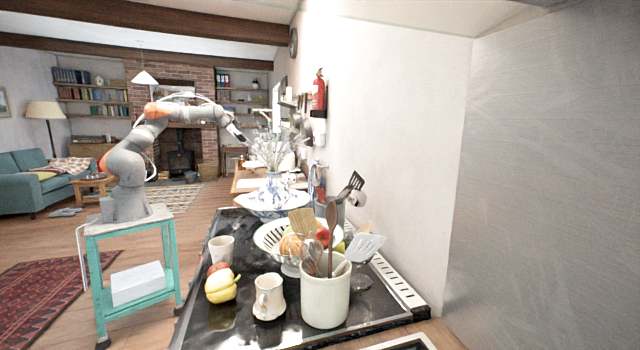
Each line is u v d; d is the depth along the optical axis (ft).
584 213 1.279
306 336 1.998
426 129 2.405
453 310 2.133
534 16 1.480
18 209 10.966
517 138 1.574
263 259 3.059
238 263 2.959
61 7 7.688
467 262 1.975
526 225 1.541
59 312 6.172
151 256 8.544
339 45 4.572
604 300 1.230
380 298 2.445
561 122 1.355
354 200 3.149
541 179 1.454
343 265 2.126
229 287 2.265
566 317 1.375
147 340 5.430
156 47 13.581
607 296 1.220
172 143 19.438
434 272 2.362
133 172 5.260
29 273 7.621
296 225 2.348
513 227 1.618
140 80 12.434
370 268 2.936
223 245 2.991
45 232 10.159
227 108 19.581
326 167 5.455
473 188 1.899
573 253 1.329
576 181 1.303
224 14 8.838
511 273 1.642
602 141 1.208
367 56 3.526
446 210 2.191
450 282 2.154
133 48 13.753
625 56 1.137
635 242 1.127
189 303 2.312
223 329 2.045
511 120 1.606
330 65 5.105
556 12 1.369
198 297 2.393
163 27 8.495
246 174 7.731
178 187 16.540
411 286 2.717
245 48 13.244
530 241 1.523
